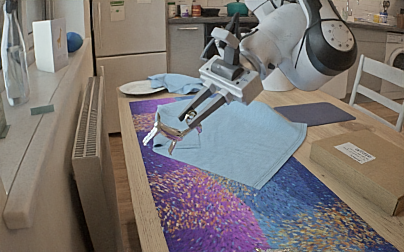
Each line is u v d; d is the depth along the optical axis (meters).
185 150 0.713
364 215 0.479
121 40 2.289
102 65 2.312
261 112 0.855
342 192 0.549
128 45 2.318
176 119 0.880
